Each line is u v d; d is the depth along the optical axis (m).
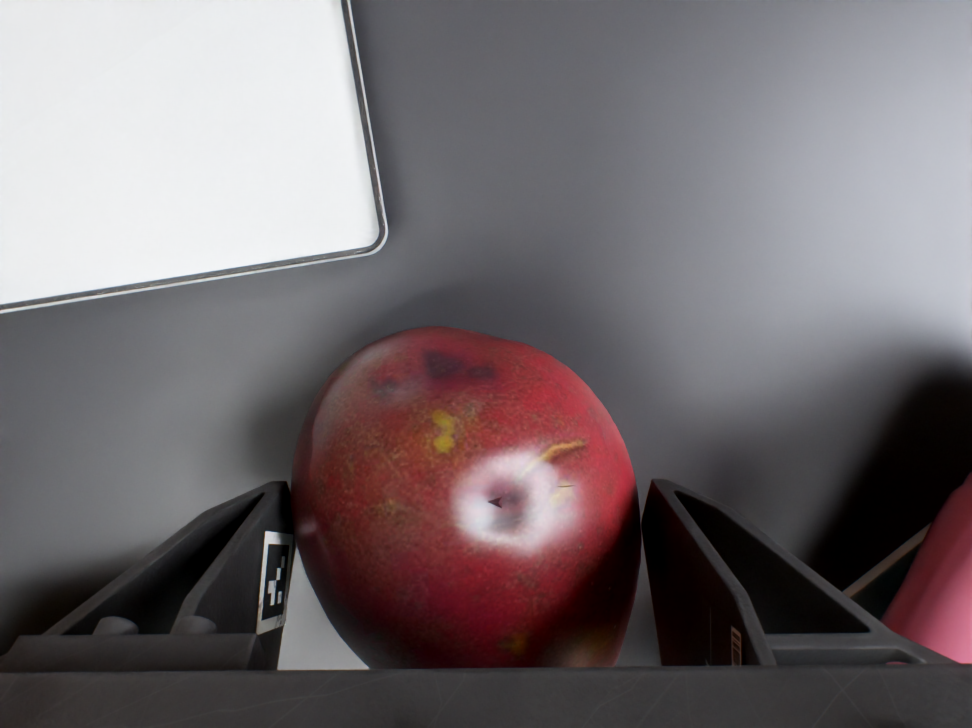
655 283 0.166
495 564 0.099
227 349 0.165
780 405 0.169
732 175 0.164
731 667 0.053
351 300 0.165
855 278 0.166
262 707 0.050
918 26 0.162
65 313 0.163
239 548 0.097
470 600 0.099
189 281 0.143
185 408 0.166
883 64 0.162
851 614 0.093
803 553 0.172
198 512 0.168
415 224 0.163
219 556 0.093
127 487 0.167
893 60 0.162
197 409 0.166
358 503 0.101
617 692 0.051
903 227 0.166
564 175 0.163
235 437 0.167
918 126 0.164
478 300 0.165
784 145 0.164
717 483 0.170
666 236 0.165
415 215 0.163
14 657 0.057
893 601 0.139
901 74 0.163
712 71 0.162
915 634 0.128
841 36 0.162
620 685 0.052
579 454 0.110
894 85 0.163
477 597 0.099
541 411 0.110
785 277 0.166
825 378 0.168
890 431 0.170
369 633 0.105
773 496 0.170
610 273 0.165
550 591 0.103
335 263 0.164
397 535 0.098
